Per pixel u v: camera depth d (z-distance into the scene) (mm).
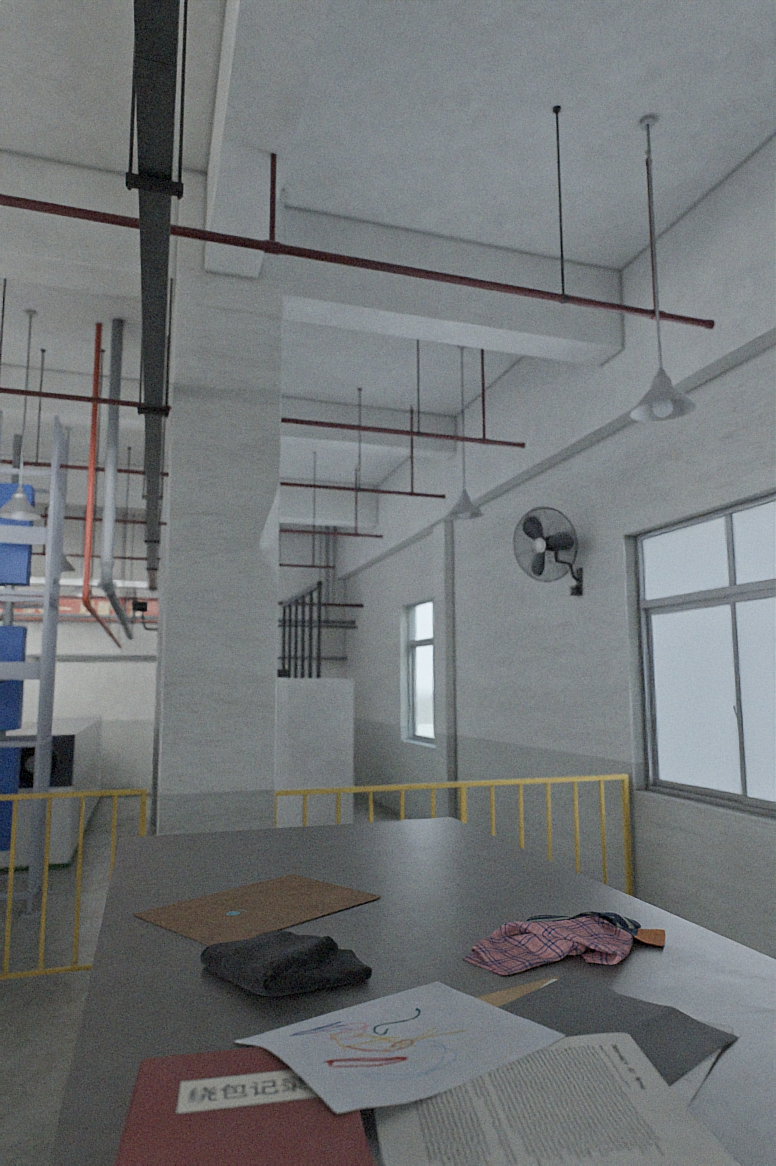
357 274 4650
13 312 5852
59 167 4164
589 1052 743
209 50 3442
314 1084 658
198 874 1485
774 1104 668
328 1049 726
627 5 3220
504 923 1175
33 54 3460
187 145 4047
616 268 5261
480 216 4670
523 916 1210
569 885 1394
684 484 4834
